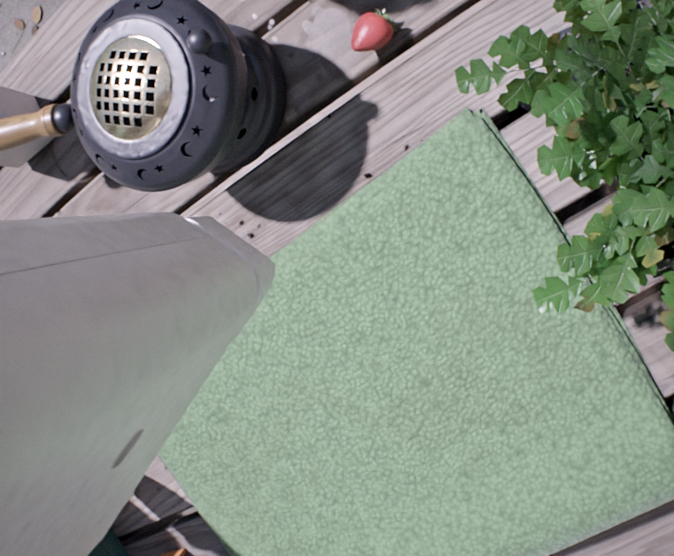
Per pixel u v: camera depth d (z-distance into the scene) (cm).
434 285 40.2
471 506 41.6
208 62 32.6
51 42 47.3
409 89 38.8
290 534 47.4
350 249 41.6
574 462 38.4
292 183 42.6
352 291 42.1
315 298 43.1
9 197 51.7
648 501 36.3
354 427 44.0
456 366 40.7
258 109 40.2
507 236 38.0
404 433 42.8
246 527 48.8
